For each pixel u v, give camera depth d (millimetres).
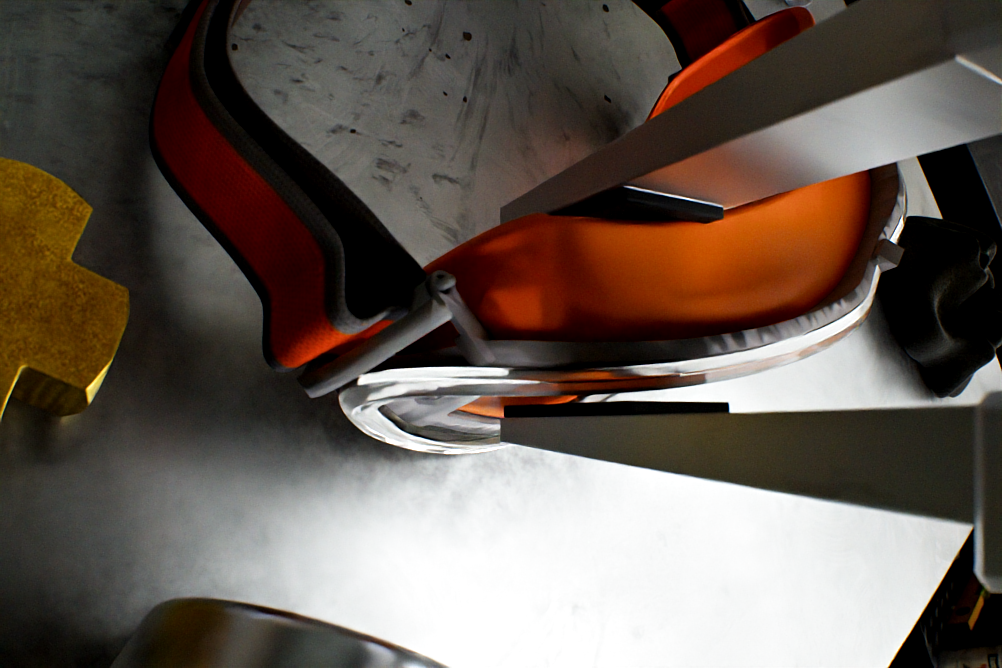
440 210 187
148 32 152
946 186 483
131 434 130
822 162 102
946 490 70
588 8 252
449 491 166
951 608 1713
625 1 268
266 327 125
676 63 276
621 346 117
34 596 113
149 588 124
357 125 179
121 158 142
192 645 87
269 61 168
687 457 100
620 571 190
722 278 129
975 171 464
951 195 482
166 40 154
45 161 132
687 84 230
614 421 112
